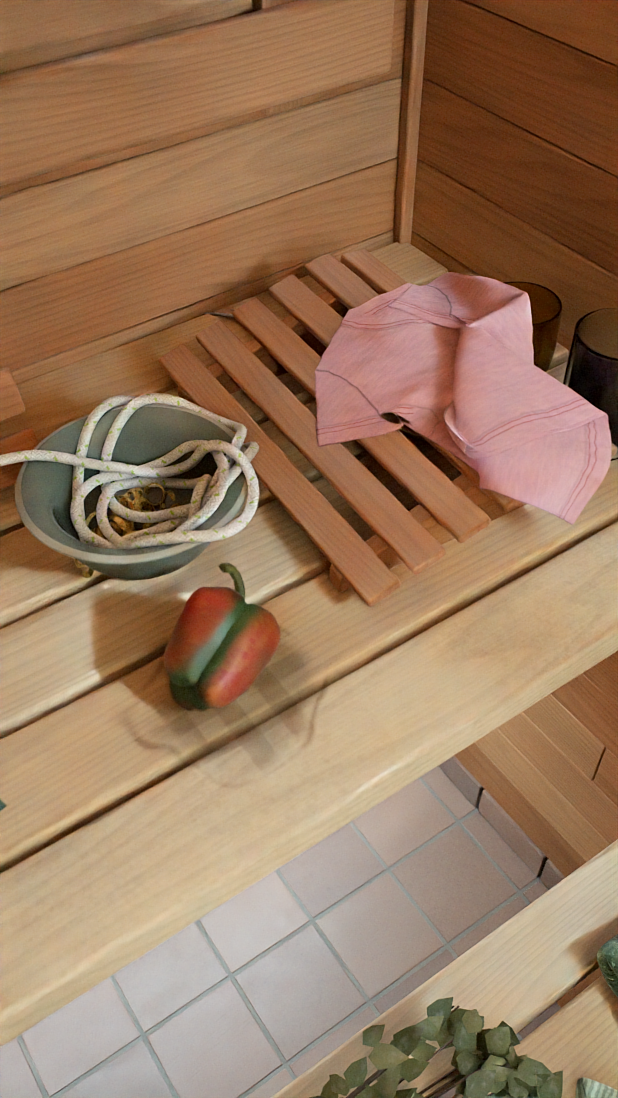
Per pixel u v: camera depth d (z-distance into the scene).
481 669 0.773
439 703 0.752
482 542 0.867
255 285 1.143
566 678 0.797
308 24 0.939
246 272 1.124
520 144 1.005
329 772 0.712
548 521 0.883
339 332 0.961
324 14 0.943
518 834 1.644
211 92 0.924
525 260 1.068
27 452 0.820
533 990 1.065
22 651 0.791
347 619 0.809
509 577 0.854
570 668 0.789
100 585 0.838
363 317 0.964
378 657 0.807
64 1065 1.467
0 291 0.969
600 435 0.844
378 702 0.753
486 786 1.678
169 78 0.893
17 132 0.844
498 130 1.022
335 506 0.900
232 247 1.092
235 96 0.941
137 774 0.714
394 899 1.632
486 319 0.917
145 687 0.765
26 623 0.810
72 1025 1.505
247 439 0.915
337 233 1.167
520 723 1.493
